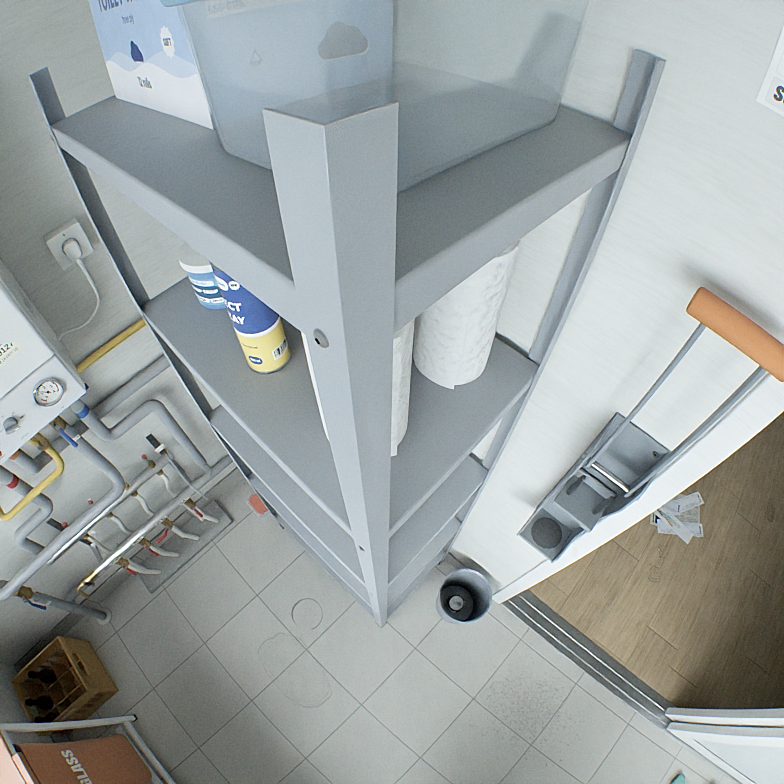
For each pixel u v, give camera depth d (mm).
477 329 502
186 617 1516
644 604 1543
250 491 1832
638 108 296
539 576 1124
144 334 1053
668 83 268
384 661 1457
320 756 1253
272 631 1507
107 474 1108
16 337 580
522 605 1567
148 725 1260
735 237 315
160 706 1309
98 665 1335
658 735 1233
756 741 797
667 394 492
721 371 412
